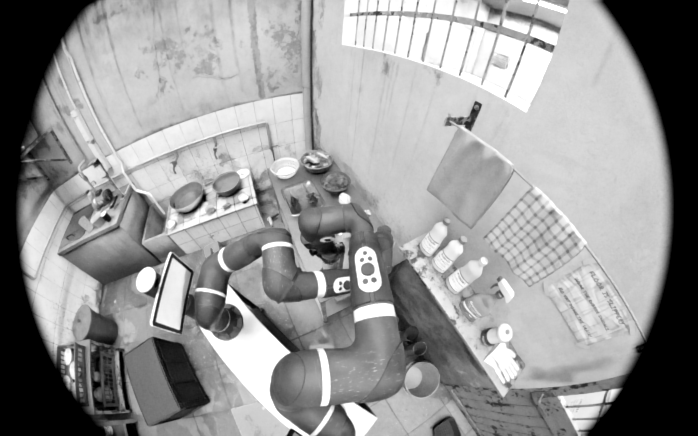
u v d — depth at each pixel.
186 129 1.477
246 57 1.335
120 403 0.522
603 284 0.235
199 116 1.474
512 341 0.565
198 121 1.500
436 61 2.228
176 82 1.139
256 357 0.745
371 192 1.383
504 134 0.470
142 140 1.249
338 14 0.935
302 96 1.892
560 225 0.284
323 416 0.383
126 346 0.954
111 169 1.162
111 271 1.249
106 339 0.825
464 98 0.549
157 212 1.776
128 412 0.519
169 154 1.521
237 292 1.084
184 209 1.571
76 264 0.877
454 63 2.364
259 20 1.142
